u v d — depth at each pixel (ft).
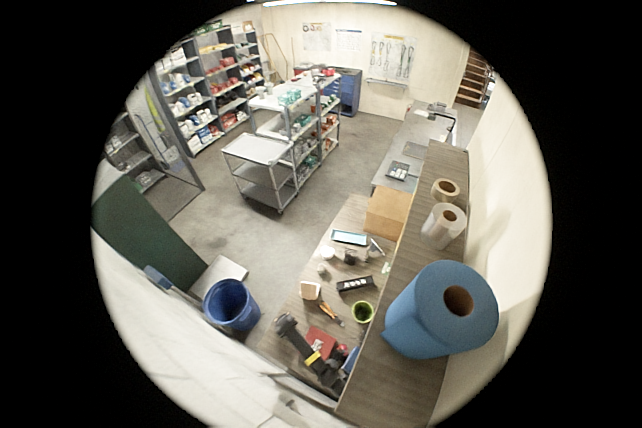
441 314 1.143
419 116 8.692
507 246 1.484
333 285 4.231
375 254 4.660
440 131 7.860
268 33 14.086
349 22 11.560
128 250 4.681
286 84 8.682
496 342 1.142
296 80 8.801
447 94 12.155
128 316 1.564
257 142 8.088
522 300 1.063
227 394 1.552
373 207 4.563
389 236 4.797
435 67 11.349
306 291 3.971
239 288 6.148
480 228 2.127
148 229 5.069
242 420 1.218
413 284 1.303
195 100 10.988
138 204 4.602
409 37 10.705
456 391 1.281
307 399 3.365
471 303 1.193
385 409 1.413
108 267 2.441
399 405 1.423
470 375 1.233
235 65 12.199
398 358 1.649
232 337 5.766
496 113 2.578
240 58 12.799
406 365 1.610
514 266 1.297
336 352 2.756
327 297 4.080
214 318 5.361
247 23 11.746
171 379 1.148
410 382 1.525
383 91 14.051
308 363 2.220
